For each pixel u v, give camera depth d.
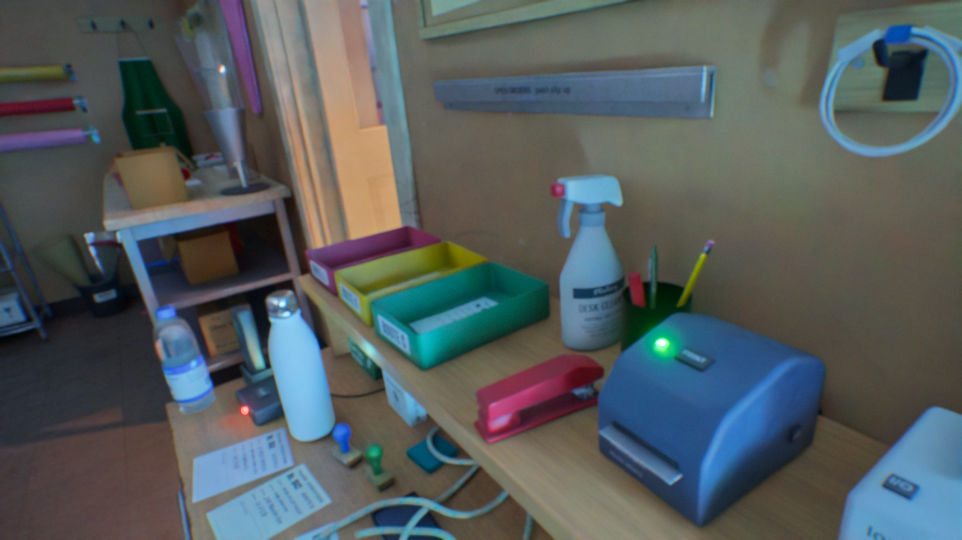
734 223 0.601
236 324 0.970
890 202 0.471
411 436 0.861
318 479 0.786
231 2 2.131
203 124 3.653
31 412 2.422
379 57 1.191
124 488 1.904
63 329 3.270
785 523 0.428
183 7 3.236
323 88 2.012
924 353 0.483
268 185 2.275
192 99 3.577
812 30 0.483
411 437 0.859
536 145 0.850
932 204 0.447
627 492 0.470
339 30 2.001
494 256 1.054
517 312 0.757
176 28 3.424
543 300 0.783
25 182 3.210
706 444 0.401
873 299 0.505
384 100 1.233
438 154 1.126
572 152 0.786
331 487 0.768
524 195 0.914
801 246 0.546
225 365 2.315
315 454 0.839
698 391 0.424
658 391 0.444
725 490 0.424
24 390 2.613
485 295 0.889
